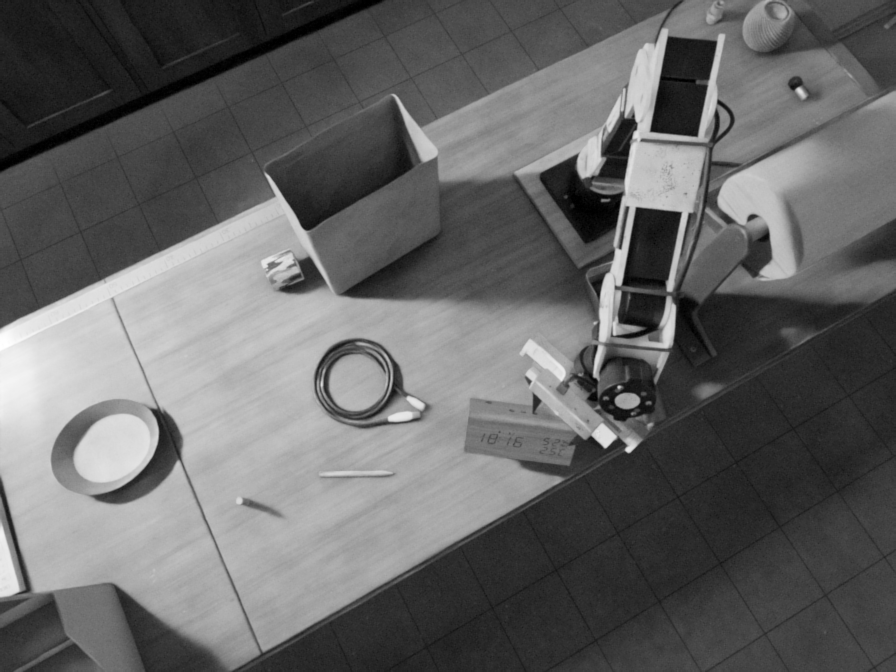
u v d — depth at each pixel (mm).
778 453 1899
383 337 1055
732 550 1822
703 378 1029
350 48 2333
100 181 2188
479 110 1178
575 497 1869
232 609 938
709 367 1034
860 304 1061
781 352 1039
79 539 969
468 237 1105
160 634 930
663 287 716
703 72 651
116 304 1078
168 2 1950
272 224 1116
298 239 1107
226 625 932
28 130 2083
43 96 2014
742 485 1873
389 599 1796
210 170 2195
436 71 2300
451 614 1783
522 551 1828
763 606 1779
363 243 970
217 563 957
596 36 2335
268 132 2236
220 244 1107
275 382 1035
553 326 1057
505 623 1775
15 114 2020
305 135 2230
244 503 950
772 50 1192
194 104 2272
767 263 846
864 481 1872
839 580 1796
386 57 2320
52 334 1063
